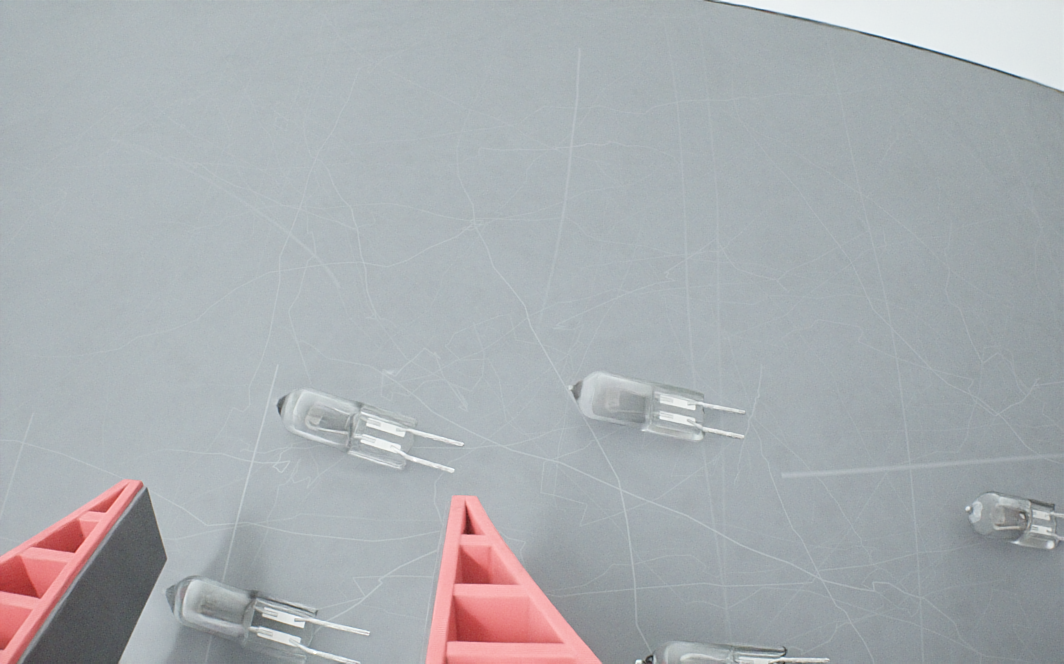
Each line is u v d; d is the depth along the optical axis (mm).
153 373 185
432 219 219
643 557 167
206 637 150
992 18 275
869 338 204
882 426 188
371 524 168
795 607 161
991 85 285
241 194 222
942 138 259
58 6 288
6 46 271
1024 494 178
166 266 205
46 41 271
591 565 165
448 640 103
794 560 167
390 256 211
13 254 205
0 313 193
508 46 269
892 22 289
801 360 199
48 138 236
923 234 229
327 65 259
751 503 175
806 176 239
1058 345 207
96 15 281
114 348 189
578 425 185
